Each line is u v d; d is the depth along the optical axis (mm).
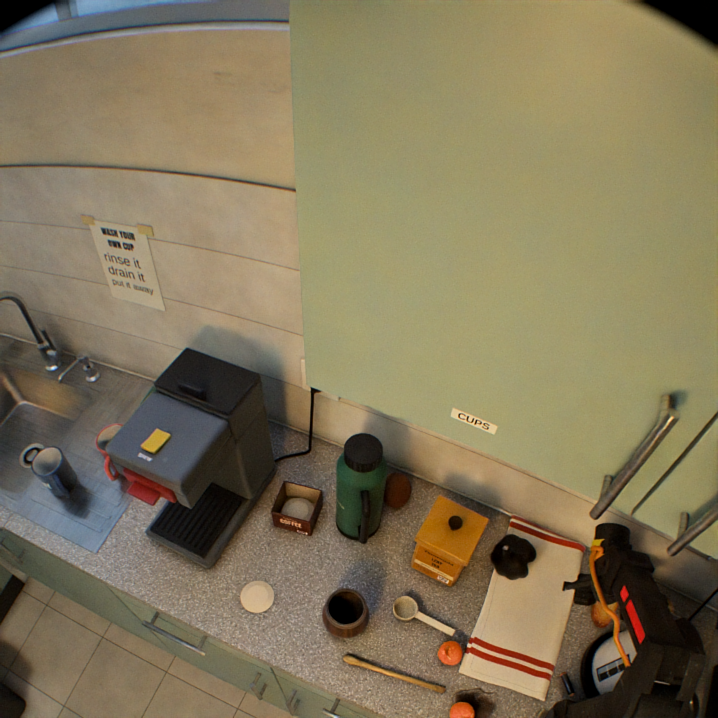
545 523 1142
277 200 707
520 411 508
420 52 247
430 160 321
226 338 1051
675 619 873
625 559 765
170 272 931
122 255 926
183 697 1892
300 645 1049
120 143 685
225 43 489
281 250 795
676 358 371
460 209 348
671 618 659
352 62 268
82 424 1242
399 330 485
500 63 236
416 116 292
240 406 887
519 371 465
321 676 1027
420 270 414
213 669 1671
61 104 625
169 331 1099
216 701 1891
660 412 401
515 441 549
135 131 657
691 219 271
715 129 209
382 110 297
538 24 202
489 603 1087
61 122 662
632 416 445
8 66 553
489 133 285
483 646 1054
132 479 899
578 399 460
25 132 693
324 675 1028
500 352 456
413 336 484
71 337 1266
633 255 317
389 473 1201
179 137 652
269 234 773
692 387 386
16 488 1356
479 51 233
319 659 1039
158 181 736
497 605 1087
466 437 578
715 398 382
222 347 1082
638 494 526
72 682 1894
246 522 1146
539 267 364
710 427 409
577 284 361
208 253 855
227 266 869
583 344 407
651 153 246
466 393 520
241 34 472
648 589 713
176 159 693
